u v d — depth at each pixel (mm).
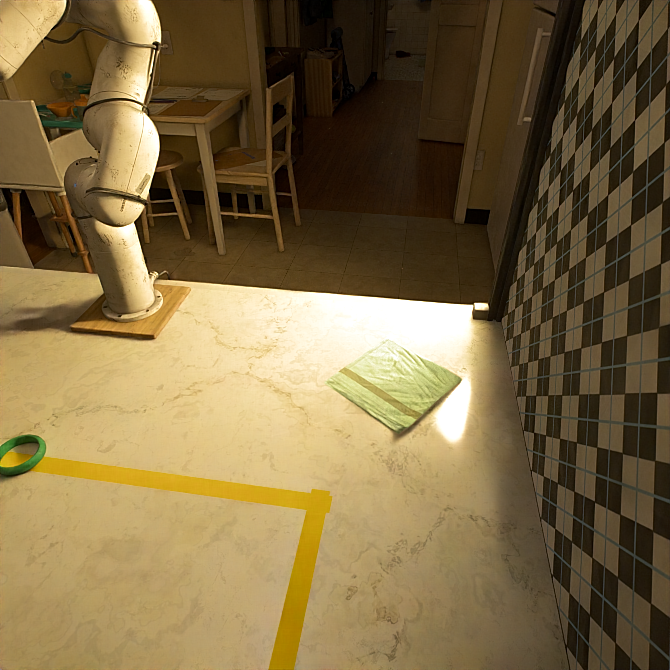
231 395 851
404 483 707
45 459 741
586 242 588
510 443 766
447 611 567
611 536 456
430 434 781
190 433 782
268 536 642
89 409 824
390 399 838
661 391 395
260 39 2669
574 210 641
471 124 2708
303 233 2959
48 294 1111
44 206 2650
